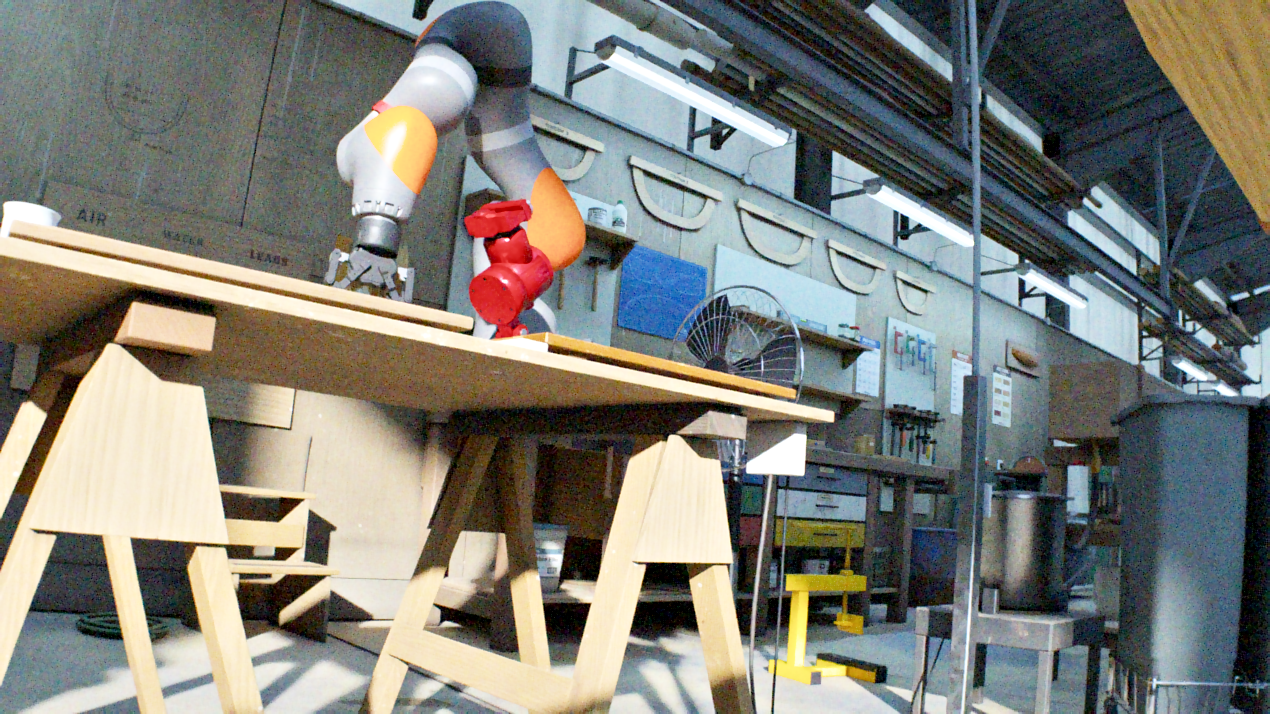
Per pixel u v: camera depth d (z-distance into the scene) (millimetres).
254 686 977
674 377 1476
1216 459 1937
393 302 1111
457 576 3782
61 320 1112
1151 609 1955
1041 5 7073
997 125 6493
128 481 900
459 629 3551
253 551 3192
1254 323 13932
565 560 4180
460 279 3865
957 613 2285
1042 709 2183
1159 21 314
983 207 6573
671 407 1488
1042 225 5862
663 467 1445
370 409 3563
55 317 1090
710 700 2593
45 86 2752
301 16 3429
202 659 2397
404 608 1779
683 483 1469
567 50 4674
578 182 4375
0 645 796
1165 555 1947
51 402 1299
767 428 1647
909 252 6885
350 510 3473
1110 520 3182
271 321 995
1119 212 10509
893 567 4936
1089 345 8833
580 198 4350
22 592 820
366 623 3441
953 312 6840
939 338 6662
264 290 1026
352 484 3487
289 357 1293
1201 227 11192
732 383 1511
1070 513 7032
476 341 1104
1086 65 7909
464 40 1698
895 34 6992
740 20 3804
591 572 4280
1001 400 7319
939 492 5319
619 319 4496
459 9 1711
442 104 1574
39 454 1344
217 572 970
